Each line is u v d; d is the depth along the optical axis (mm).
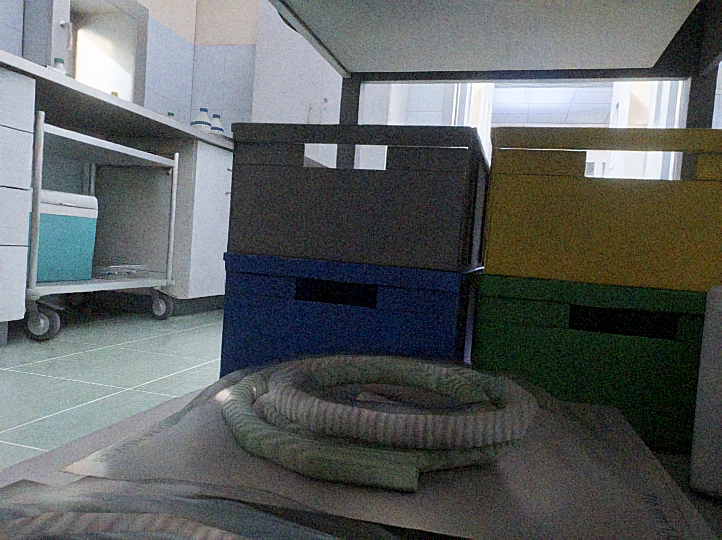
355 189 673
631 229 592
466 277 646
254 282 711
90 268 2290
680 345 581
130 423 551
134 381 1520
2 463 956
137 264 2605
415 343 657
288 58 2939
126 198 2793
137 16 2827
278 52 2954
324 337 687
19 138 1751
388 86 2798
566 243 609
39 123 1858
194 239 2719
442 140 638
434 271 644
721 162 569
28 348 1822
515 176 622
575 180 606
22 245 1794
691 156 958
